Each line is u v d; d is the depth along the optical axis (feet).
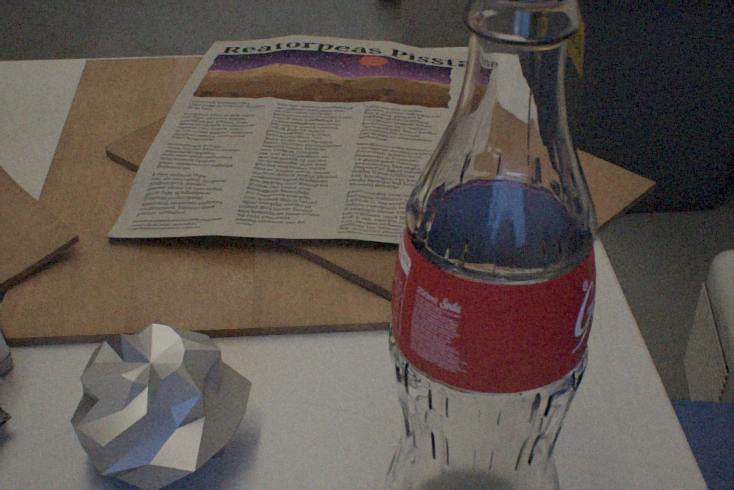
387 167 1.545
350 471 1.102
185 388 1.055
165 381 1.055
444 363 0.829
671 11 4.985
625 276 5.324
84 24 7.933
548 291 0.789
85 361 1.245
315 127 1.649
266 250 1.404
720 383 3.974
